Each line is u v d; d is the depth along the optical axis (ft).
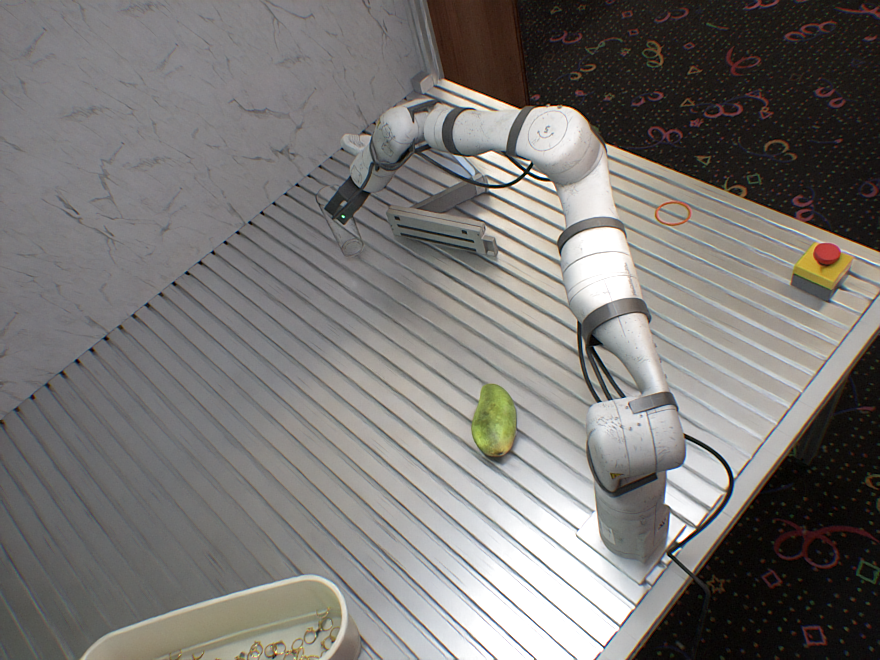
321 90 5.560
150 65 4.556
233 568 3.956
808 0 9.817
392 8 5.666
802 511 5.909
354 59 5.641
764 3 9.982
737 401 3.942
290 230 5.521
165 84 4.681
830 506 5.886
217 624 3.535
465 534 3.834
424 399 4.342
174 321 5.183
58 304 4.877
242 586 3.926
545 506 3.832
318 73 5.467
